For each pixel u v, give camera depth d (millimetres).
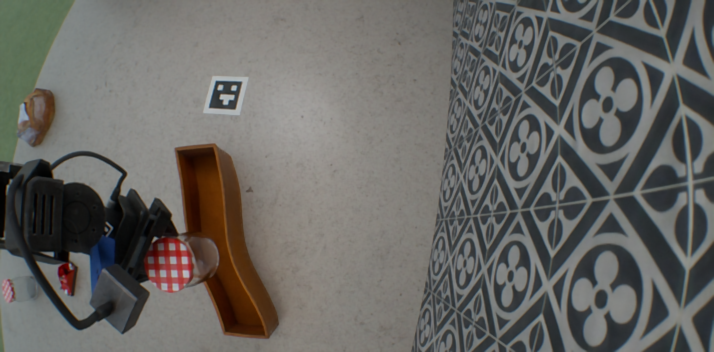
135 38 628
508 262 269
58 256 190
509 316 241
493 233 316
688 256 80
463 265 384
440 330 408
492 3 385
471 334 308
